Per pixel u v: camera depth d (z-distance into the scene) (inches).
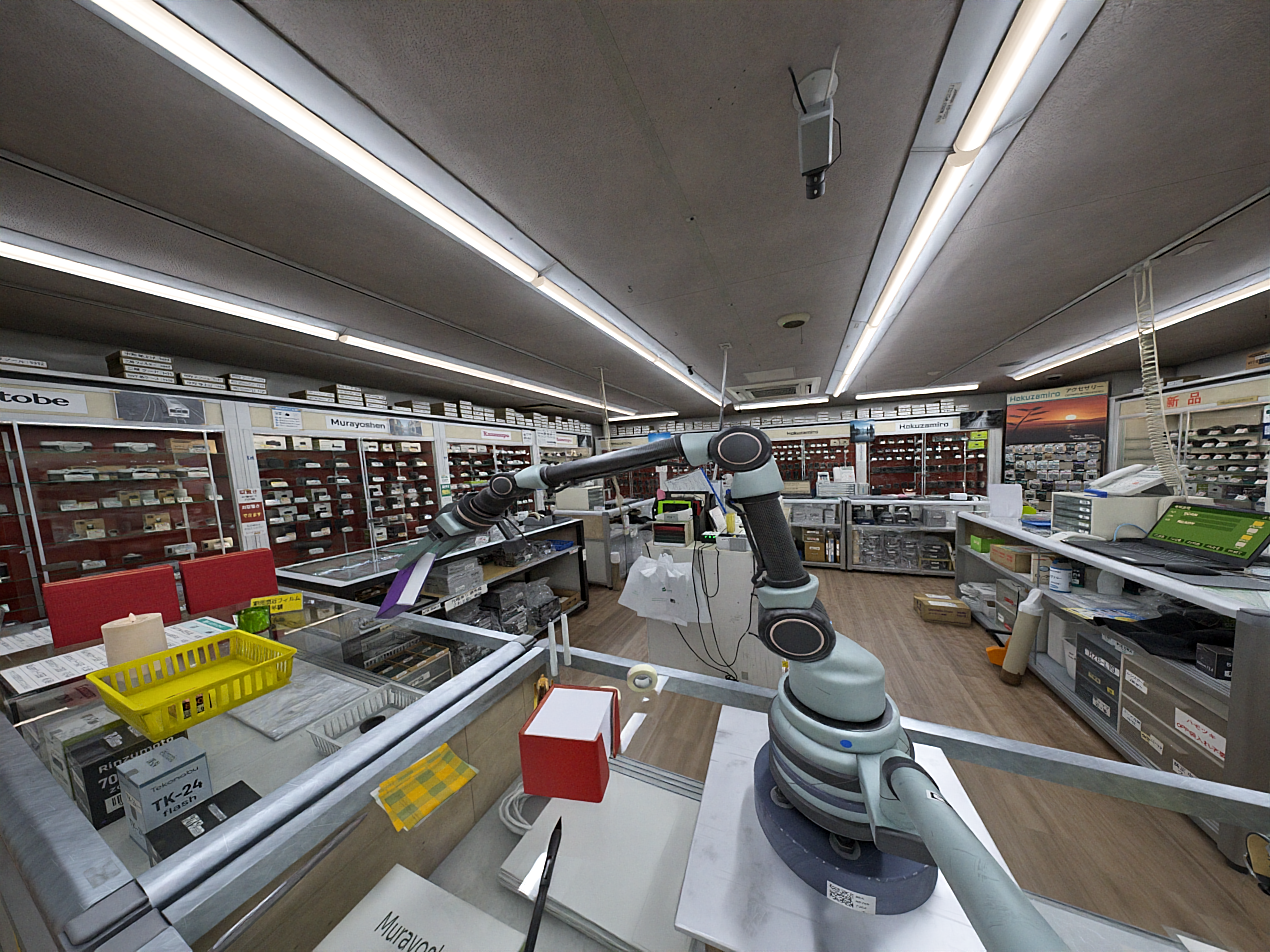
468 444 168.11
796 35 26.34
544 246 50.59
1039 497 162.32
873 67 28.68
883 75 29.31
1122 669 49.63
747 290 65.71
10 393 62.77
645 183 39.80
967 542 98.55
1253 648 33.96
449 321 75.11
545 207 42.98
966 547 95.91
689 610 65.44
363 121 31.14
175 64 26.68
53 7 23.43
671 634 68.99
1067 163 38.94
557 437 203.17
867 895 12.22
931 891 12.72
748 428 14.06
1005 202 44.72
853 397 188.72
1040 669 66.39
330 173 37.10
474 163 36.46
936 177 38.69
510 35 25.76
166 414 77.88
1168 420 138.34
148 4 22.20
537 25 25.23
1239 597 37.89
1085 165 39.30
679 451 15.52
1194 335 101.42
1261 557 47.90
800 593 14.02
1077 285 68.05
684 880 13.43
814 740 13.66
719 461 14.51
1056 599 60.97
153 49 25.65
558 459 230.00
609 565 121.07
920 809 7.82
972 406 191.83
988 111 30.18
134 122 31.14
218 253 49.75
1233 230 52.16
